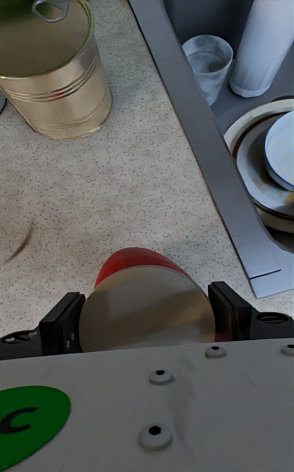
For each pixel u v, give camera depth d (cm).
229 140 48.7
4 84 24.2
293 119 44.9
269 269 28.9
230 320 10.2
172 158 32.0
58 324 10.2
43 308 29.4
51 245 30.6
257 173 48.1
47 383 5.2
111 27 35.7
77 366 5.9
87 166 32.2
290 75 53.1
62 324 10.2
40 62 23.1
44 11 24.1
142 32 35.0
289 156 48.0
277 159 47.4
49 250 30.5
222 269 29.5
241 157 47.9
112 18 35.9
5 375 5.8
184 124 32.3
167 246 30.2
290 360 5.5
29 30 23.8
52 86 24.3
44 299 29.6
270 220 45.8
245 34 41.5
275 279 28.7
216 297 12.1
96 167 32.2
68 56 23.2
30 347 8.6
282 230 45.4
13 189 32.0
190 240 30.2
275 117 49.1
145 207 31.1
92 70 25.9
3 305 29.6
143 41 35.1
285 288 28.5
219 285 12.9
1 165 32.7
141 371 5.4
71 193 31.7
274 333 8.4
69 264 30.2
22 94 25.1
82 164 32.3
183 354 6.1
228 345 6.5
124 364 5.8
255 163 48.4
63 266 30.2
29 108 27.2
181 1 40.2
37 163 32.5
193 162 31.8
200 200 31.0
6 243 30.9
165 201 31.1
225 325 11.0
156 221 30.7
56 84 24.3
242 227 29.8
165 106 33.3
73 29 23.7
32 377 5.5
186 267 29.7
